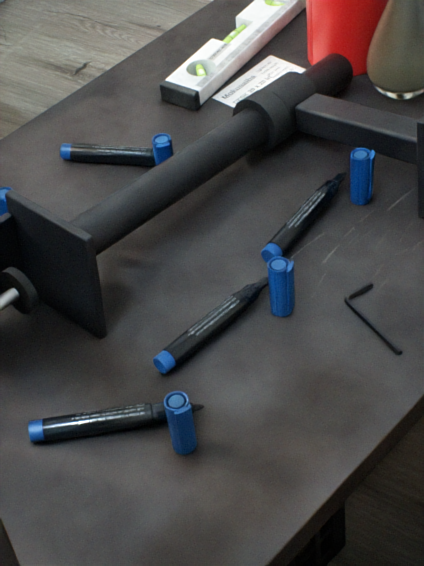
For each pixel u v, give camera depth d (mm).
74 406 781
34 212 791
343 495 722
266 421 754
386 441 740
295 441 739
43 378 804
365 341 799
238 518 699
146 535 697
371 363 783
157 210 872
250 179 951
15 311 859
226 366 795
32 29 1768
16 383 803
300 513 698
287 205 920
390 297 829
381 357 786
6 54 1720
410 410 750
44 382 801
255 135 935
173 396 716
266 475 721
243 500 709
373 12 1006
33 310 796
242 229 903
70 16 1787
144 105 1049
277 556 680
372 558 1009
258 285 834
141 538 696
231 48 1074
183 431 718
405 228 884
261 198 930
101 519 709
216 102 1041
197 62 1067
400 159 894
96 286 791
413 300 825
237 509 704
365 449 729
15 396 794
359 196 903
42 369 811
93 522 708
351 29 1012
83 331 835
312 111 939
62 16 1789
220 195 939
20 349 828
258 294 831
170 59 1104
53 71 1671
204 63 1068
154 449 746
